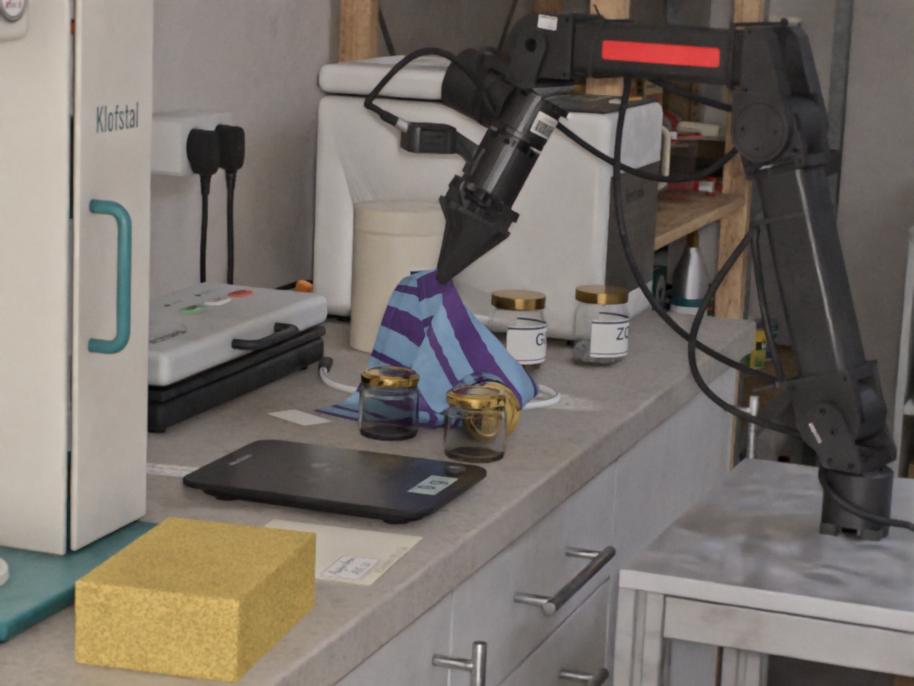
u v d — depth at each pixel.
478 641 1.725
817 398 1.924
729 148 3.583
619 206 2.070
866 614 1.737
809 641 1.760
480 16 3.452
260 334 2.165
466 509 1.796
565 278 2.488
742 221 3.596
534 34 2.034
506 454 1.989
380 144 2.537
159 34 2.427
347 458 1.875
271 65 2.719
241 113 2.651
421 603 1.628
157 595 1.368
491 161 2.072
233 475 1.802
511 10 3.547
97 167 1.528
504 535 1.810
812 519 1.988
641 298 2.666
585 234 2.471
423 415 2.066
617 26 1.998
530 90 2.108
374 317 2.416
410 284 2.112
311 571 1.507
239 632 1.362
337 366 2.348
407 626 1.670
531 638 1.999
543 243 2.490
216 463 1.839
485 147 2.079
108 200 1.523
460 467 1.850
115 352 1.538
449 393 1.956
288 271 2.836
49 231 1.511
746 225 3.604
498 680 1.913
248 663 1.385
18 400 1.542
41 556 1.548
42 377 1.533
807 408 1.931
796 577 1.805
